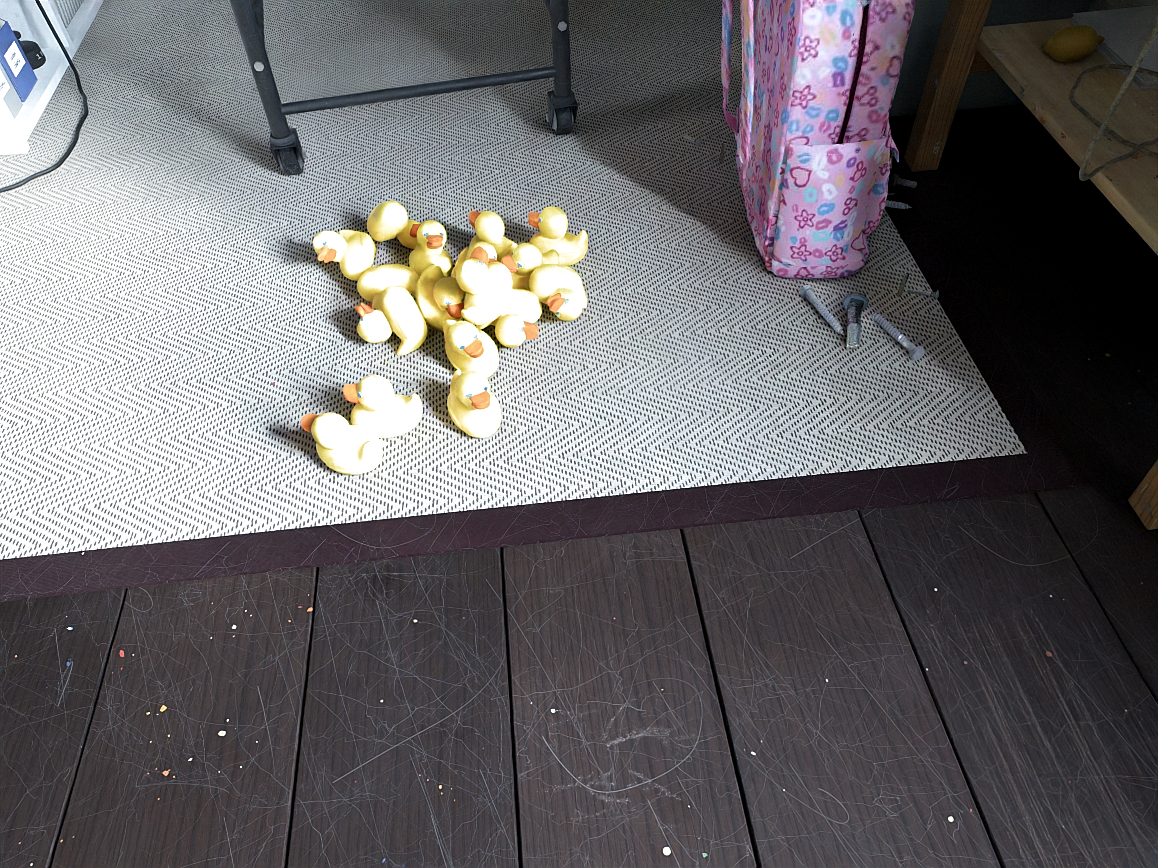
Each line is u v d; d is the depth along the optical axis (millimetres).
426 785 855
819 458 1100
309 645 965
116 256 1413
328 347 1260
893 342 1233
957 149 1556
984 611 961
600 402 1174
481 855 812
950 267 1338
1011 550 1011
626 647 944
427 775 861
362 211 1477
